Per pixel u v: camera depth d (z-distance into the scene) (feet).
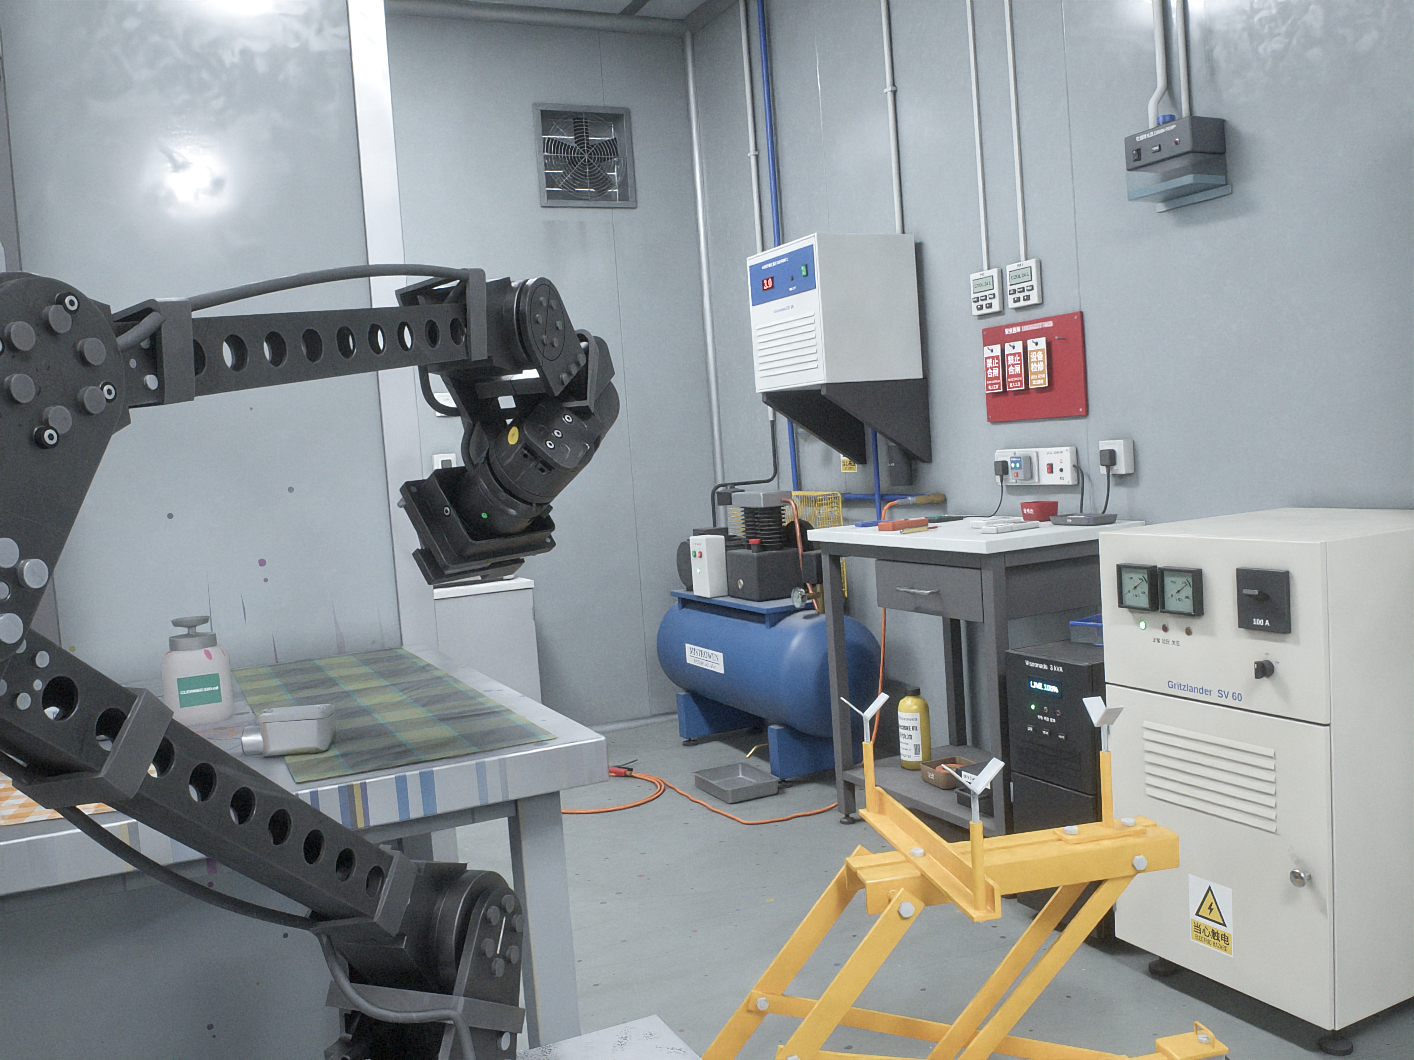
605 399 2.815
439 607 13.394
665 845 11.288
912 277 12.114
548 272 15.571
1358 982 6.576
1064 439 10.609
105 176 4.883
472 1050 1.928
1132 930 7.805
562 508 15.768
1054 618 10.951
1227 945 7.095
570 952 3.565
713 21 15.653
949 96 11.539
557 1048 2.738
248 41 5.102
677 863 10.772
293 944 5.317
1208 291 9.044
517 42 15.279
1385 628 6.552
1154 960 8.024
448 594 13.416
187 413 5.056
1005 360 11.149
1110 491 10.171
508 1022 2.145
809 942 6.268
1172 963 7.946
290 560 5.260
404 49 14.667
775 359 12.539
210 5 5.030
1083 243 10.161
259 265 5.159
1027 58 10.527
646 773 13.866
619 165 16.191
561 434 2.624
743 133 15.235
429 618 5.516
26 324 1.264
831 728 12.556
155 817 1.590
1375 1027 6.949
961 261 11.637
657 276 16.234
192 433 5.067
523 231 15.407
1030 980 6.010
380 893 1.965
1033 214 10.671
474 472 2.712
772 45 14.385
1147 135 8.956
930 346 12.213
